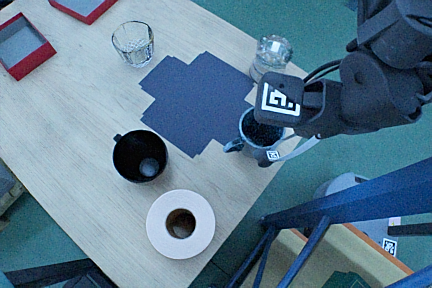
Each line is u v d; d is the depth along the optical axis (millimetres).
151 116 557
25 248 987
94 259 447
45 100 561
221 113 567
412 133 1272
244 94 588
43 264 969
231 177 517
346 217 461
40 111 551
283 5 1560
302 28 1494
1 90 566
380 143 1241
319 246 539
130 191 497
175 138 541
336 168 1182
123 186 500
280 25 1492
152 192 499
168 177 511
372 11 183
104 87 579
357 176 1056
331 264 526
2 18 652
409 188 279
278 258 892
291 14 1533
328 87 243
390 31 158
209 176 516
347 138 1242
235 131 553
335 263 527
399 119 199
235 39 647
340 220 491
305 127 281
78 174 504
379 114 207
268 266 881
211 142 542
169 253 369
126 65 604
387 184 329
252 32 1459
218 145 540
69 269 679
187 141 540
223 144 541
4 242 988
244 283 857
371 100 203
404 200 302
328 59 1417
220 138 546
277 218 842
